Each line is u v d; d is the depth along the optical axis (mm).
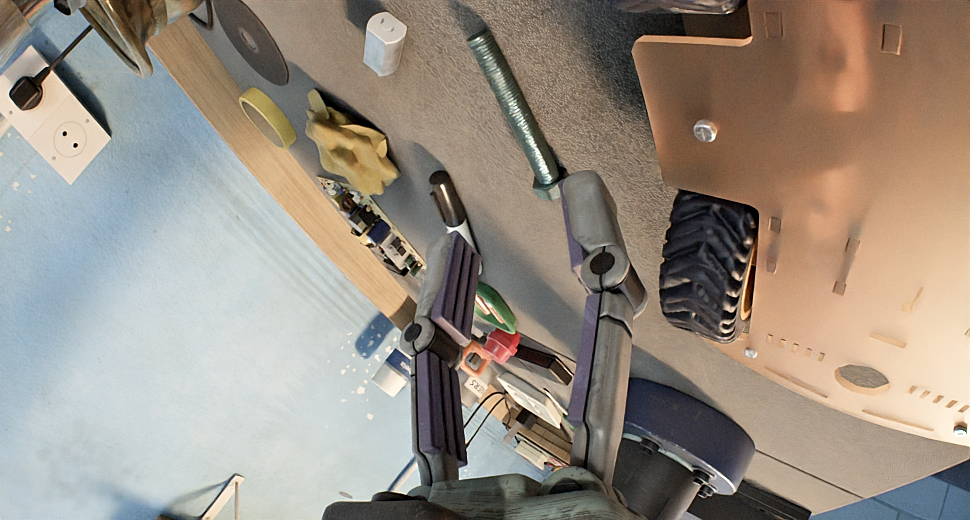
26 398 376
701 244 112
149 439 537
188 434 591
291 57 323
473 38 173
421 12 192
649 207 202
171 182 491
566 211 121
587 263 103
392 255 538
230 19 333
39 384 390
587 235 109
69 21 325
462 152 277
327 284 735
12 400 360
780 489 390
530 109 203
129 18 101
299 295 698
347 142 330
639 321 303
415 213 431
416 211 424
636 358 361
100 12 146
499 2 160
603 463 74
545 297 385
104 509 482
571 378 527
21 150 327
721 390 300
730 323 117
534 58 174
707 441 321
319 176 564
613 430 79
